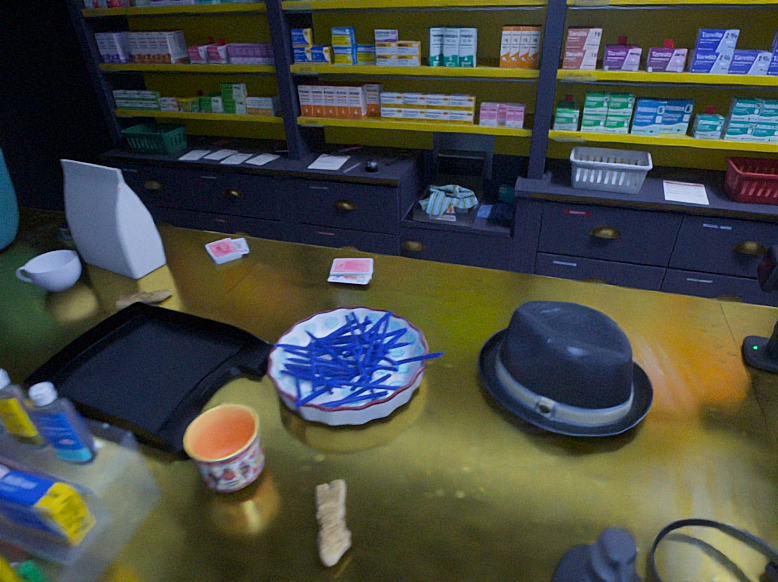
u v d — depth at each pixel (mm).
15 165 3273
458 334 908
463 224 2144
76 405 745
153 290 1055
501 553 565
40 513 512
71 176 1092
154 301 1031
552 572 545
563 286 1030
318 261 1157
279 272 1120
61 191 3621
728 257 1857
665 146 2104
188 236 1295
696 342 864
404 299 1011
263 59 2206
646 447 681
